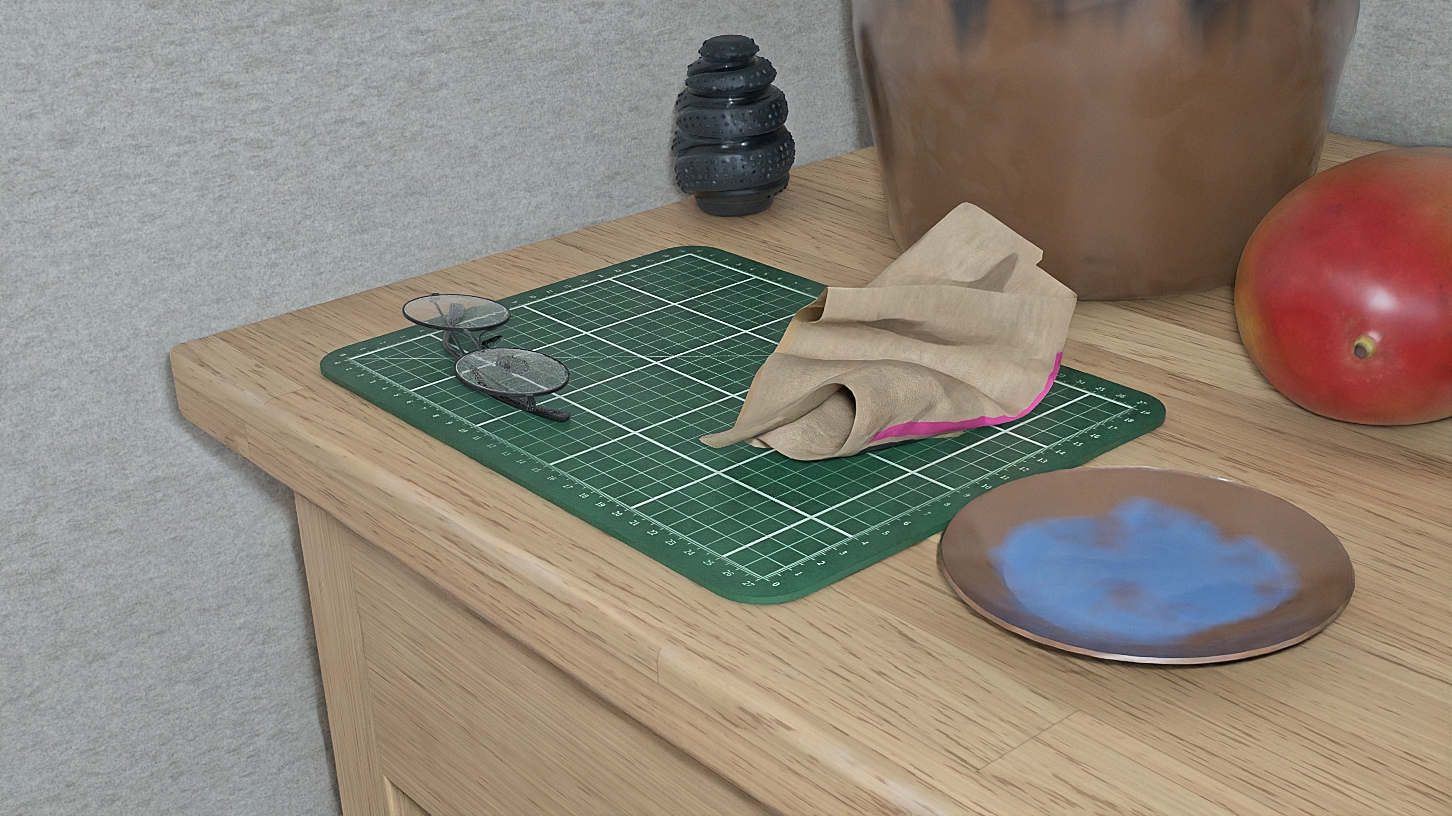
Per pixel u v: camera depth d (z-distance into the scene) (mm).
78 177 889
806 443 644
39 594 938
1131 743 487
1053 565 562
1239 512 580
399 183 1010
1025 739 491
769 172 921
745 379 727
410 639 753
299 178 969
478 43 1018
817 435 652
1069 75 740
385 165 1001
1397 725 490
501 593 616
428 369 752
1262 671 517
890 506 617
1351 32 785
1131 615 532
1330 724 492
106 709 983
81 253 901
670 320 793
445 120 1018
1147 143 751
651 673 553
